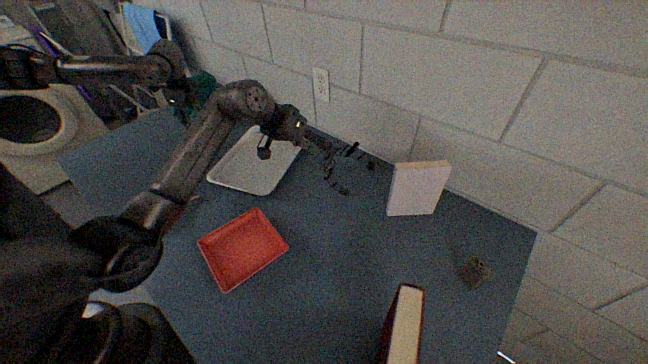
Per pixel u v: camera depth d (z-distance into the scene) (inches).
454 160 28.56
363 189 32.08
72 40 73.05
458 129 26.28
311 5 28.70
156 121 44.92
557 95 19.45
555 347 35.74
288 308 22.95
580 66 17.73
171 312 23.18
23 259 11.32
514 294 22.89
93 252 14.19
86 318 23.52
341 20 27.40
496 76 21.28
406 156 32.76
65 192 78.08
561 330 33.16
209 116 20.16
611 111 18.05
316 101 37.73
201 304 23.53
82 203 74.71
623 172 19.62
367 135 35.06
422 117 28.14
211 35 45.67
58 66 25.77
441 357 20.00
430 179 24.88
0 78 23.39
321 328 21.75
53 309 13.50
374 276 24.56
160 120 45.08
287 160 36.35
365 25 26.00
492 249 25.88
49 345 14.85
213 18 42.12
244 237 27.77
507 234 26.94
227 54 45.79
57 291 12.60
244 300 23.60
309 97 38.22
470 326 21.34
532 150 22.82
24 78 25.58
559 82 18.94
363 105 32.38
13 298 10.98
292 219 29.49
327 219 29.27
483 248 26.00
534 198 25.26
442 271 24.59
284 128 22.07
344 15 26.92
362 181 33.01
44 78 25.88
